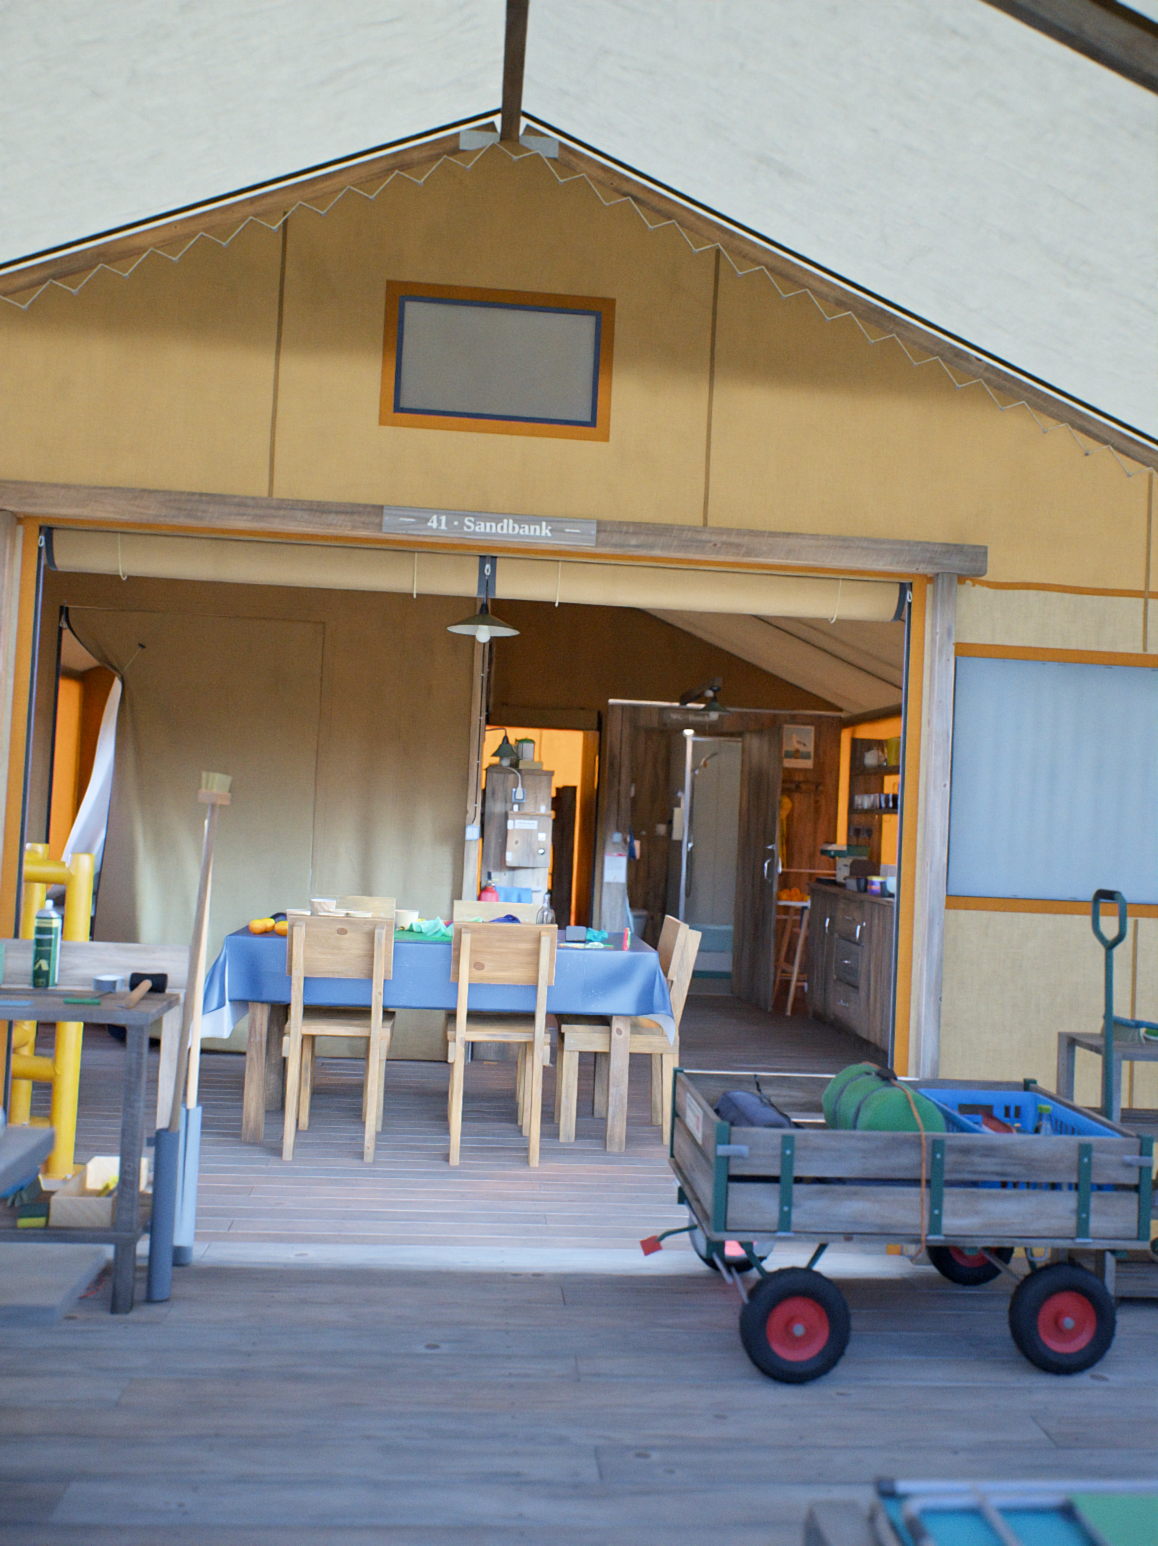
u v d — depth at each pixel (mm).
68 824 8586
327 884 6165
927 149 3072
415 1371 2798
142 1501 2234
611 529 3619
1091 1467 2516
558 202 3726
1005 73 2733
